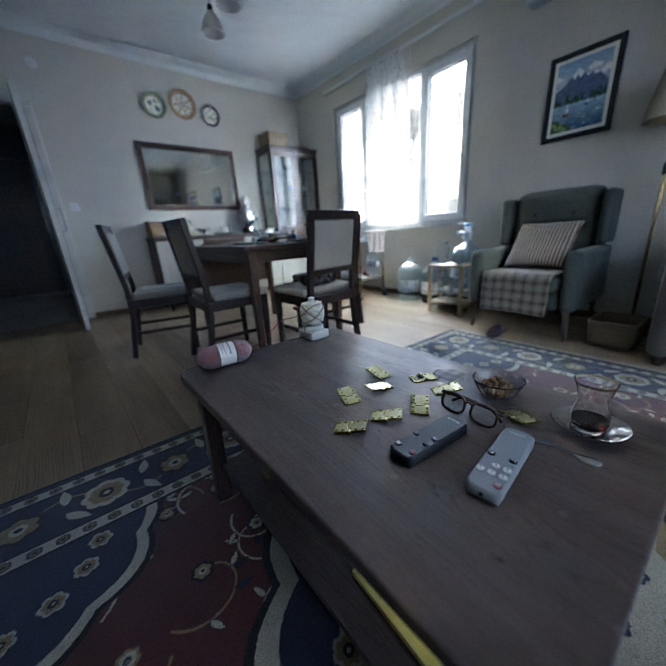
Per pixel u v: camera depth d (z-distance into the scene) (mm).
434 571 371
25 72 3226
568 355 2045
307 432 639
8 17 3067
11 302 5388
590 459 521
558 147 2669
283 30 3432
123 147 3777
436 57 3256
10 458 1384
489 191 3139
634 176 2381
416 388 786
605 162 2479
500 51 2828
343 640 699
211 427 1004
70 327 3526
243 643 706
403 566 378
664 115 2170
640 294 2498
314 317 1156
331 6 3120
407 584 360
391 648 577
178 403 1745
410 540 409
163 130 3982
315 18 3275
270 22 3296
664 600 746
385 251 4293
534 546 394
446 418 620
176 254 2218
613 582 353
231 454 1304
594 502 450
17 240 5783
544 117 2678
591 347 2156
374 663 560
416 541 407
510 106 2857
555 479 491
